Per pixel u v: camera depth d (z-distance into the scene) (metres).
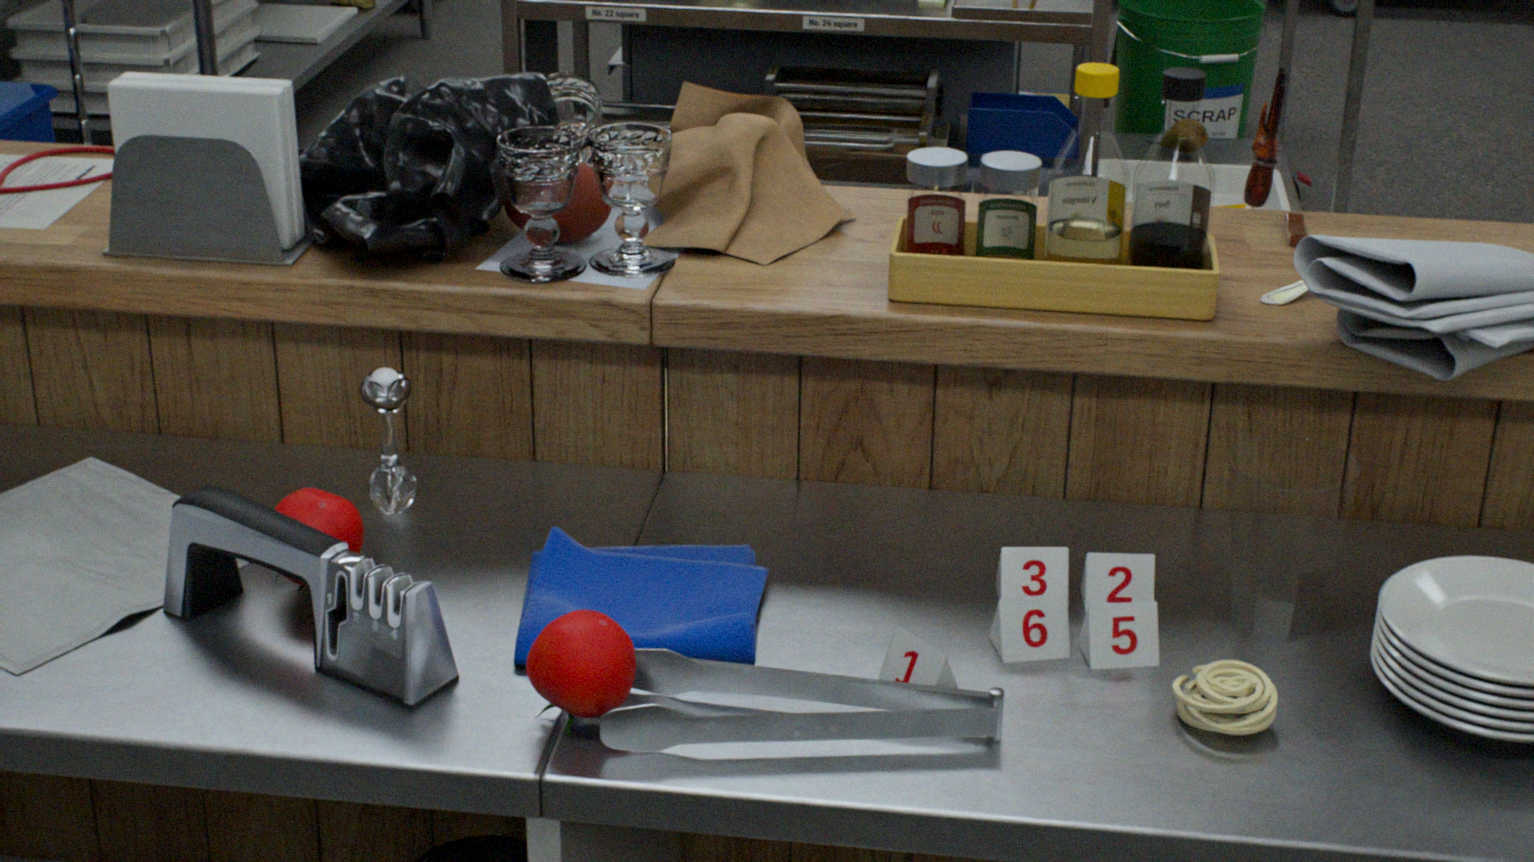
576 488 1.510
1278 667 1.299
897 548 1.434
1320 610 1.364
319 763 1.198
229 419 1.573
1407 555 1.434
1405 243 1.383
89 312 1.552
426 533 1.444
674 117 1.596
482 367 1.527
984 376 1.478
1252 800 1.169
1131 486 1.498
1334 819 1.154
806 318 1.424
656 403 1.521
